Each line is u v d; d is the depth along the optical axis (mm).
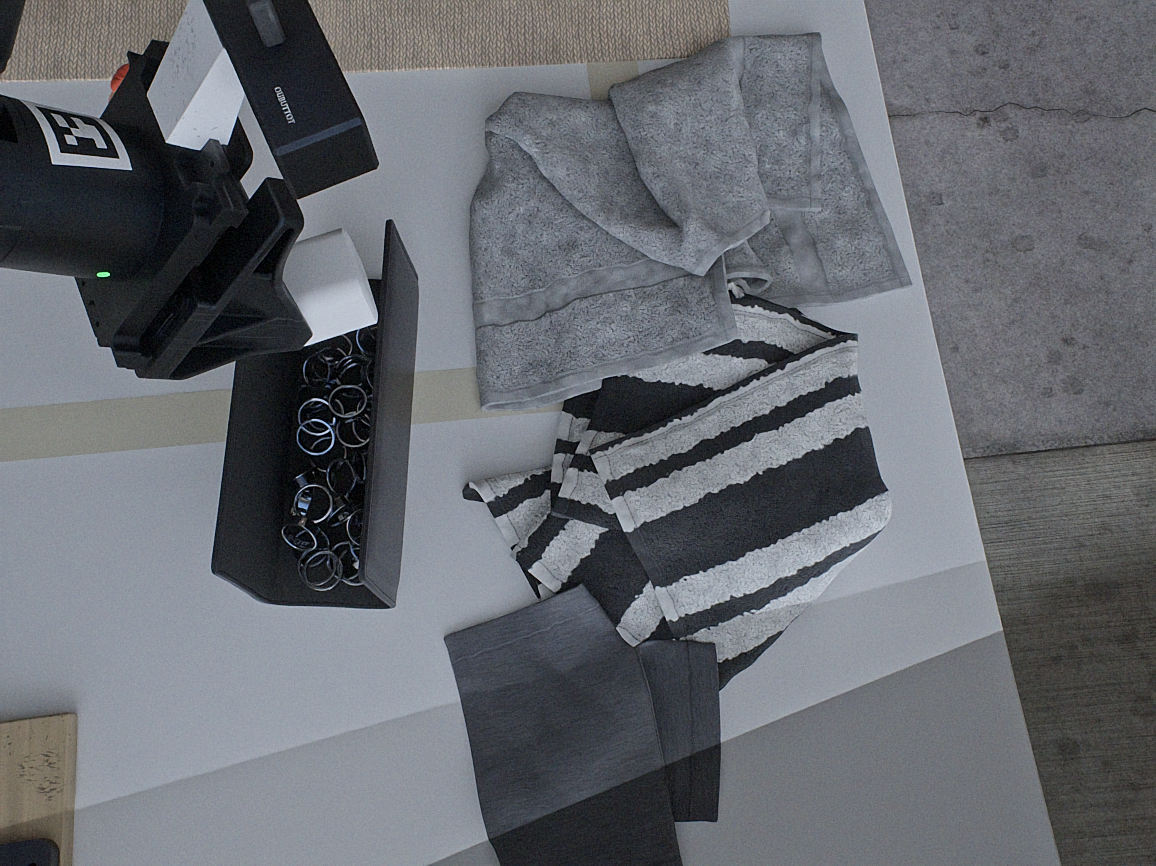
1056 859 667
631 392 729
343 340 750
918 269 776
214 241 501
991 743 686
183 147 405
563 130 770
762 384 701
